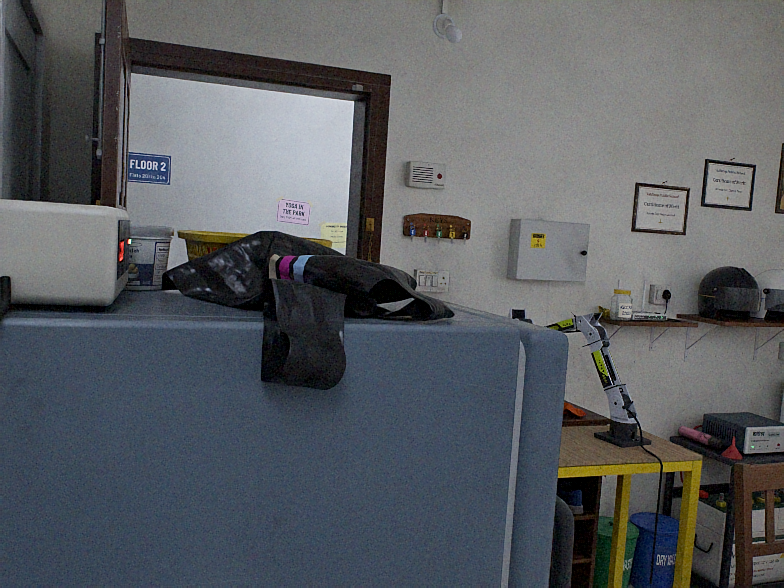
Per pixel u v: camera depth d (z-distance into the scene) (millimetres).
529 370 794
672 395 3532
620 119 3276
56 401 628
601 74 3219
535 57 3100
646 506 3546
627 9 3231
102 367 638
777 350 3736
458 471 770
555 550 881
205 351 667
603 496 3451
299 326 694
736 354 3645
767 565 3333
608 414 3414
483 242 3103
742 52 3471
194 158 4132
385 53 2874
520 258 3074
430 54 2938
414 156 2958
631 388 3444
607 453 2466
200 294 872
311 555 723
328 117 4371
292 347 652
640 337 3433
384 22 2860
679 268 3471
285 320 693
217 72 2682
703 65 3401
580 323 2728
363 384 723
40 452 628
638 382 3455
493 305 3149
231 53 2671
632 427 2595
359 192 2946
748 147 3541
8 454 620
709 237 3514
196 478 676
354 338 715
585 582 3087
